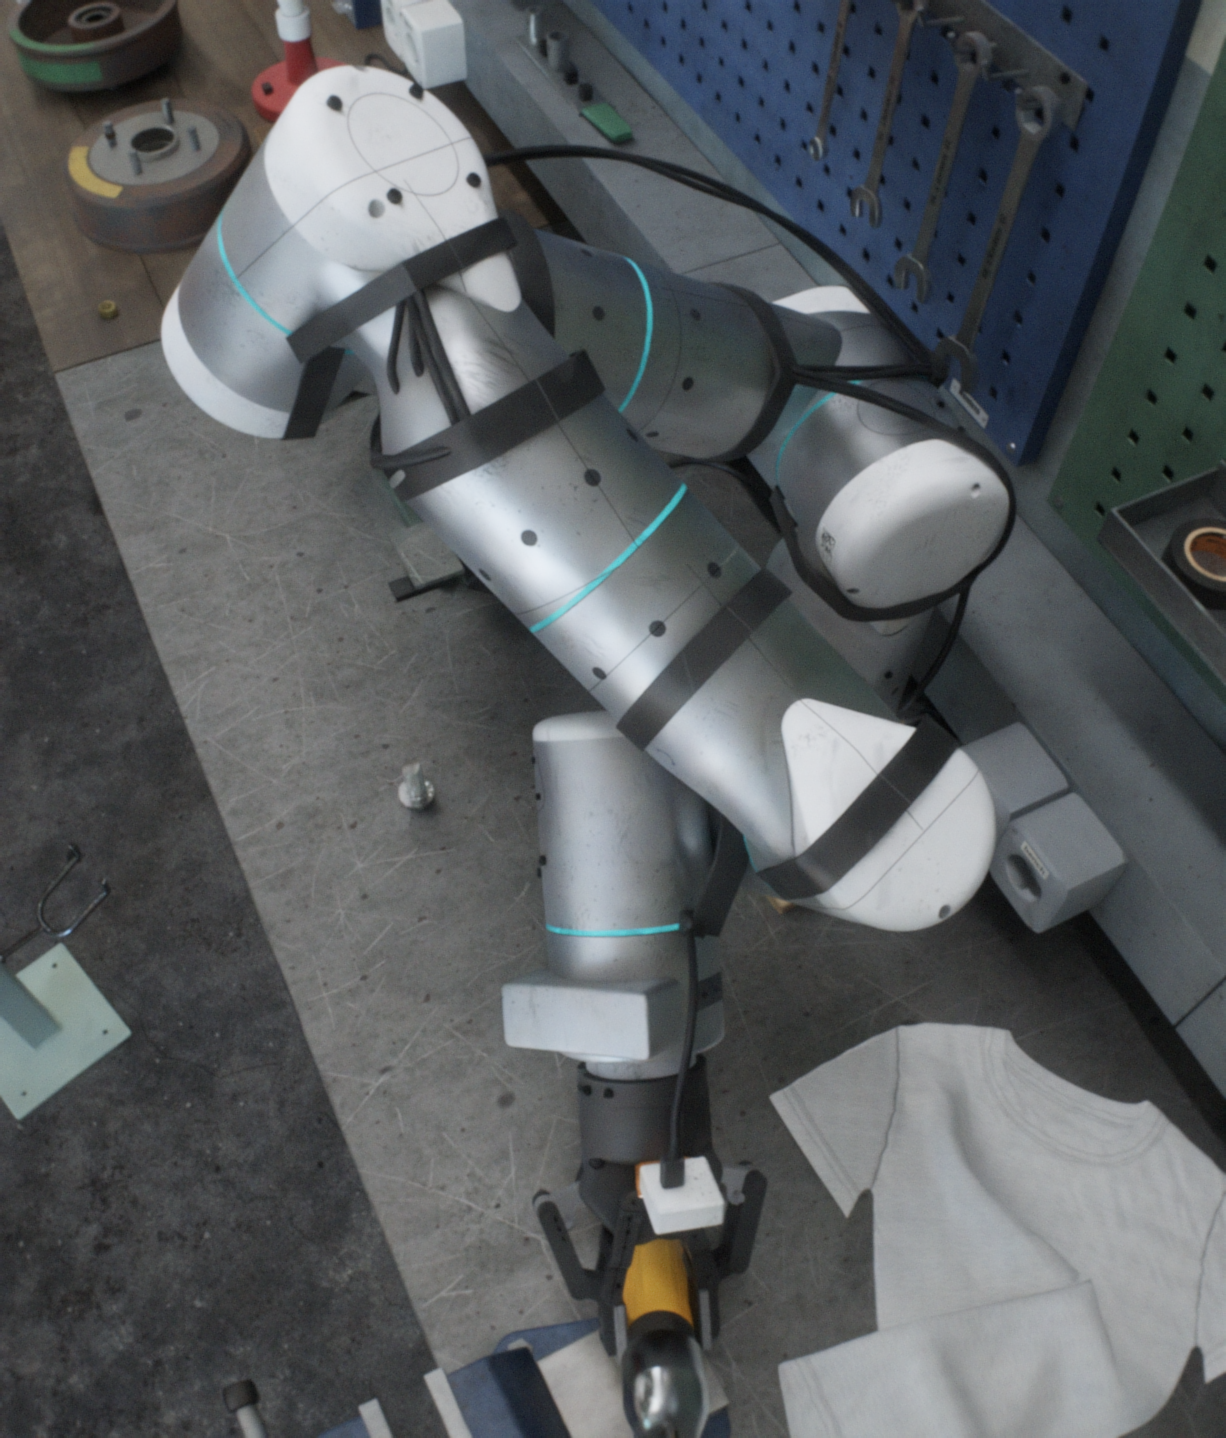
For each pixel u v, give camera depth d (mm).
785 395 811
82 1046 1955
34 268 1556
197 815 2177
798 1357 929
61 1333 1736
